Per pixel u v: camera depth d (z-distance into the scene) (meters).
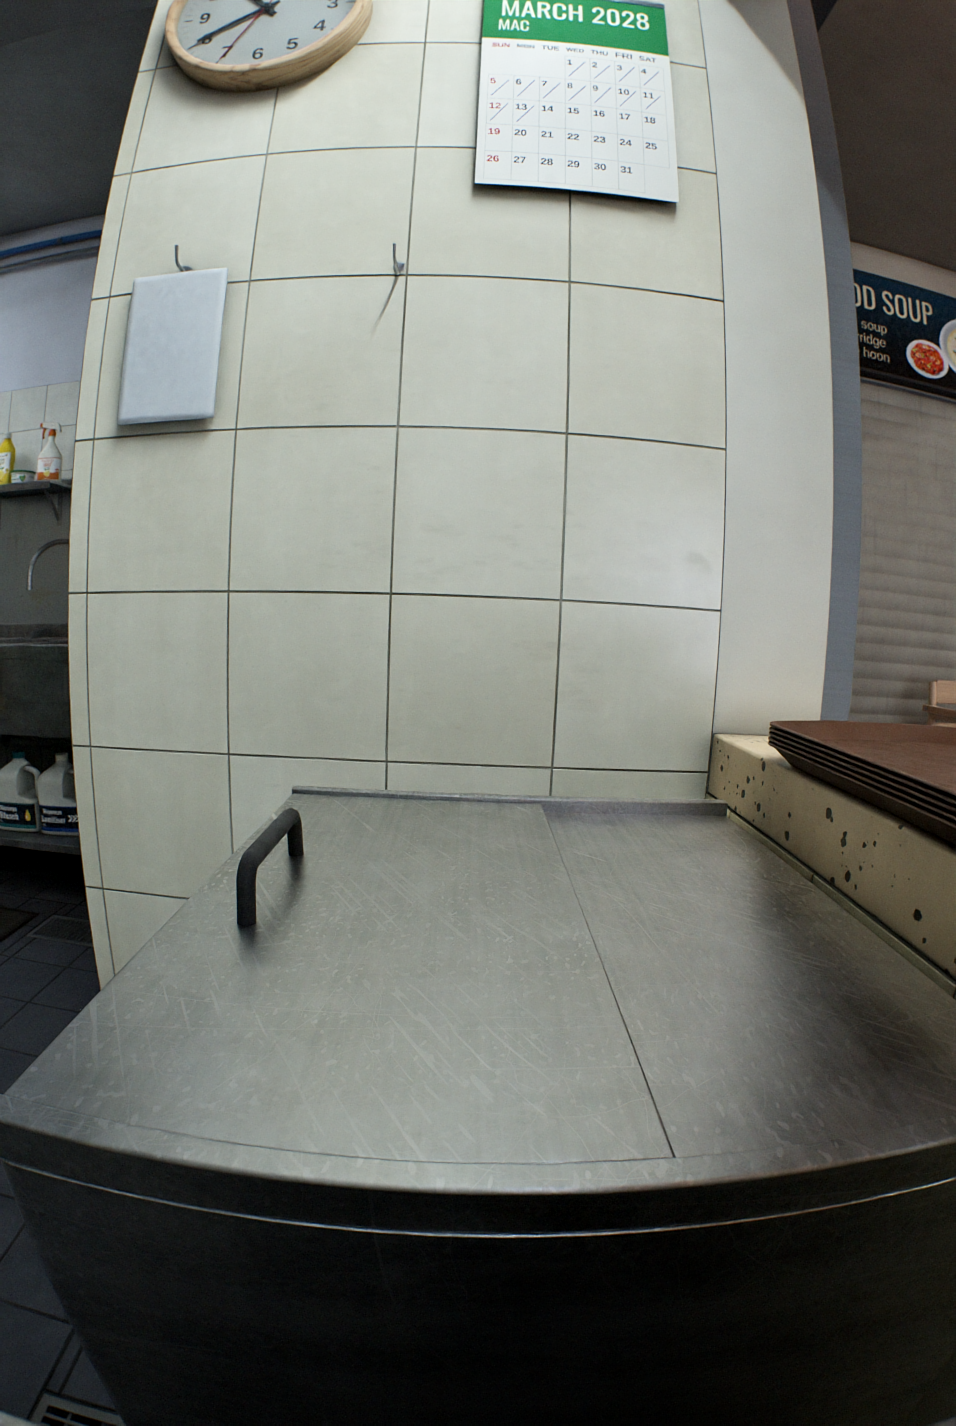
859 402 0.794
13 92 1.406
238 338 0.724
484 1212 0.181
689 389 0.735
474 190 0.695
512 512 0.759
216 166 0.684
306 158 0.685
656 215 0.699
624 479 0.752
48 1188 0.183
